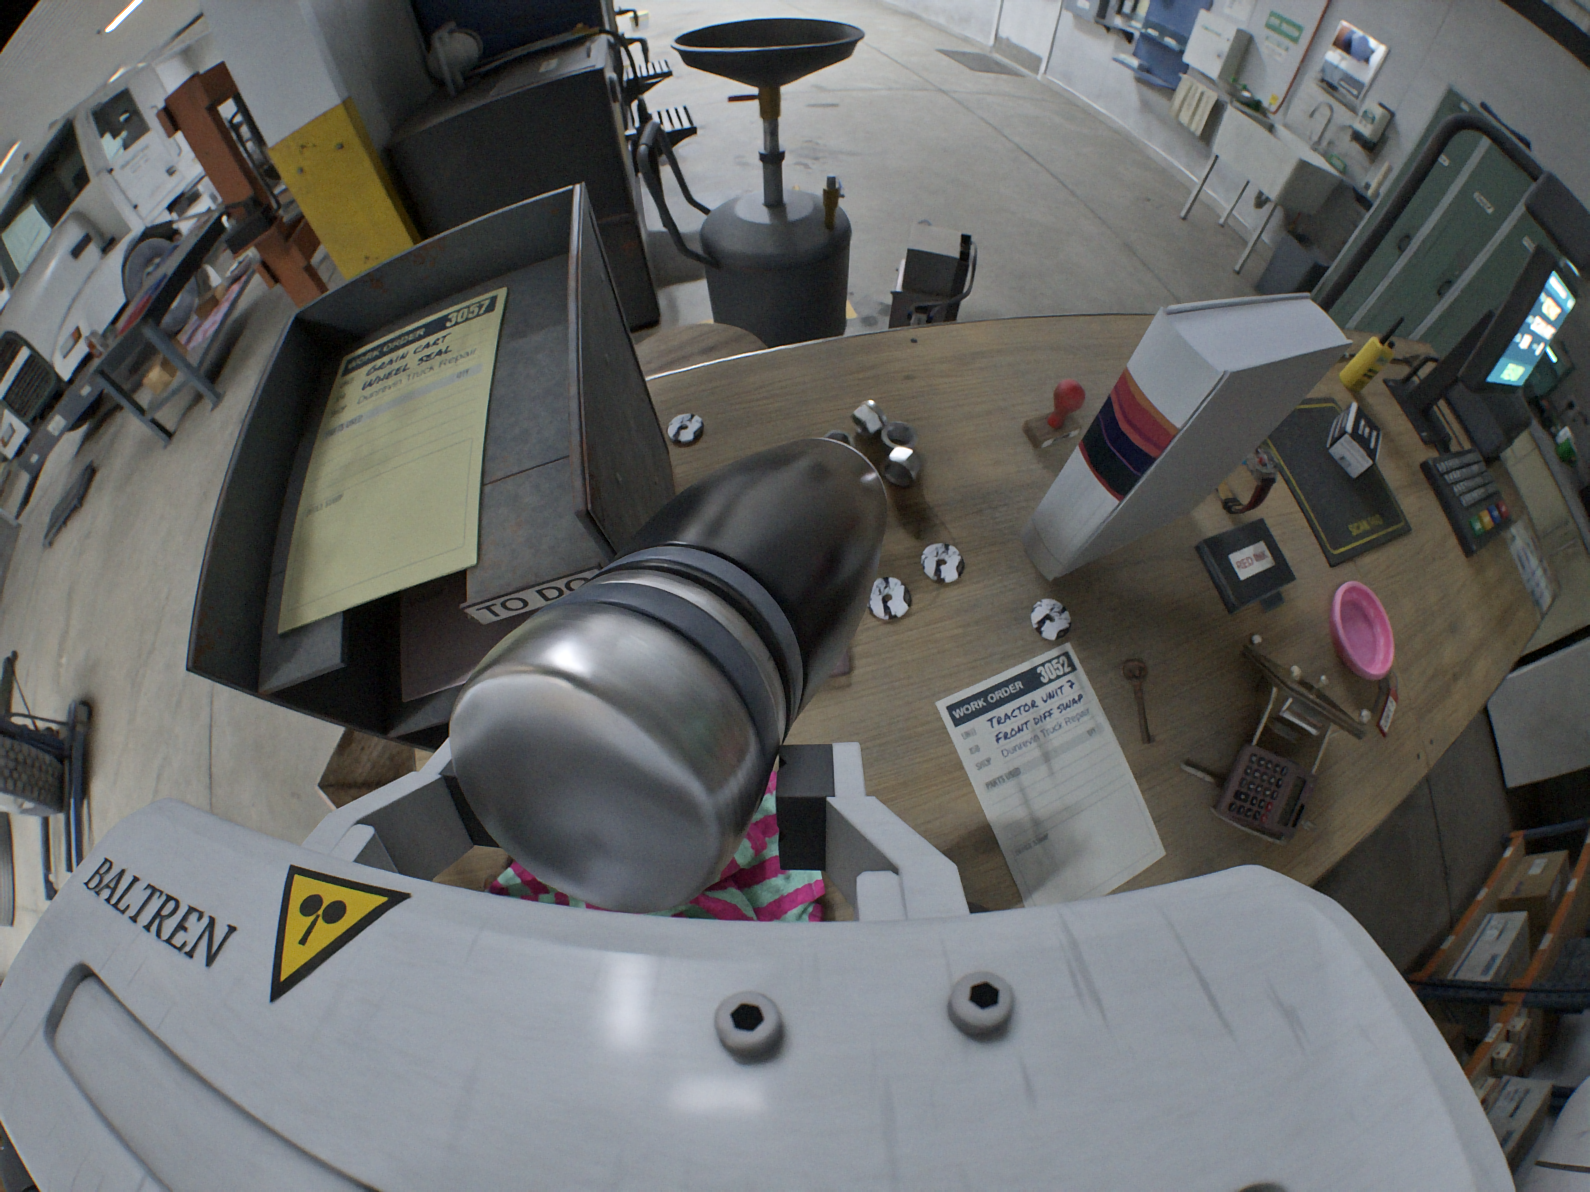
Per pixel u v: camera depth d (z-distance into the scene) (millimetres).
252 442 206
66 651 1316
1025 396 584
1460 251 975
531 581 219
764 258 1207
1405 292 1381
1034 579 503
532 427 249
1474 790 1285
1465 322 1123
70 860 835
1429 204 1004
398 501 231
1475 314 1051
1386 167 1221
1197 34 1725
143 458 1819
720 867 76
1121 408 321
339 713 264
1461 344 499
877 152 2497
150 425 1642
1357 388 650
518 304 285
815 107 2789
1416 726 452
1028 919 53
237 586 191
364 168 820
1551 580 560
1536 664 1080
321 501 233
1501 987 585
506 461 241
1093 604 496
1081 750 446
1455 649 491
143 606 1451
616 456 251
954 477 540
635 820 72
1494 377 414
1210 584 508
